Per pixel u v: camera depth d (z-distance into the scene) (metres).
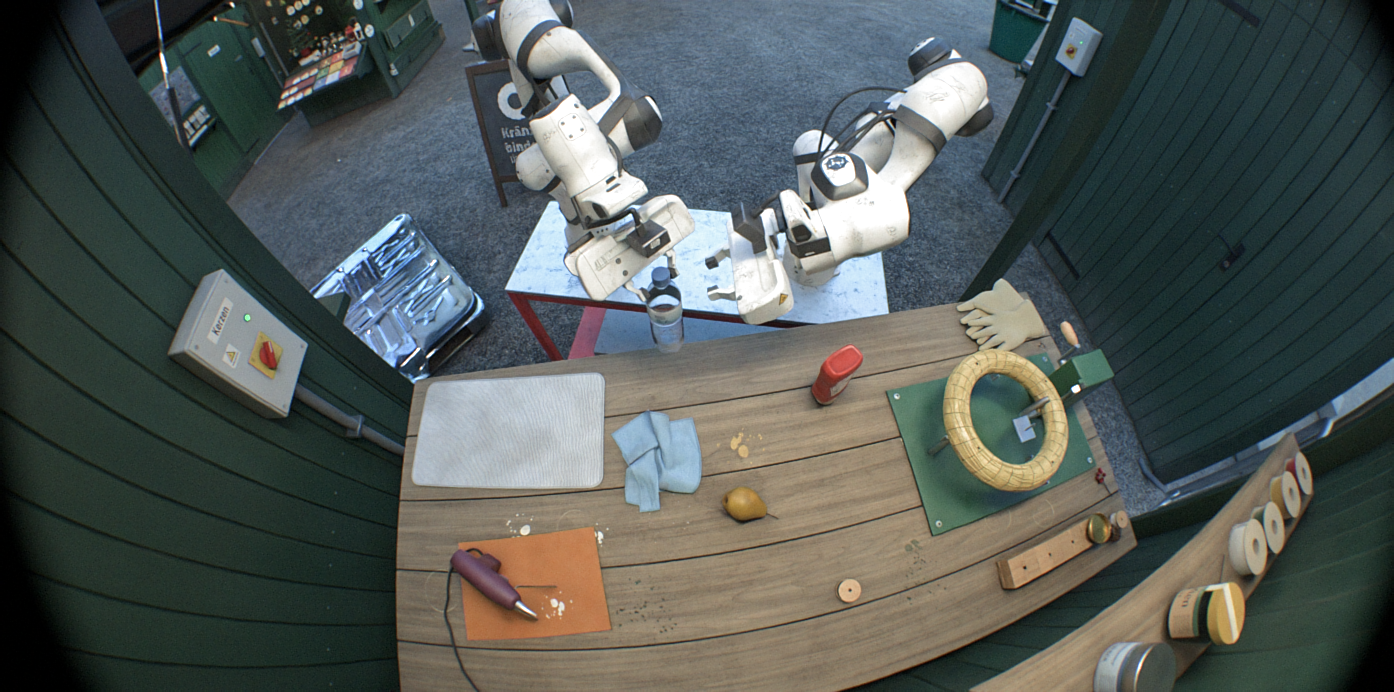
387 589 0.841
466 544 0.709
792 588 0.686
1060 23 1.599
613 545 0.730
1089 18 1.401
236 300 0.495
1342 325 0.470
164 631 0.203
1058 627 0.558
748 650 0.625
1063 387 0.751
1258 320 0.882
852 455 0.823
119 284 0.265
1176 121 1.128
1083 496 0.731
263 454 0.568
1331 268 0.506
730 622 0.654
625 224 0.620
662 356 0.951
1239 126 0.811
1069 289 2.067
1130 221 1.547
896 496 0.773
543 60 0.599
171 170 0.356
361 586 0.749
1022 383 0.757
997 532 0.714
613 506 0.771
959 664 0.603
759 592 0.684
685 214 0.643
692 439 0.845
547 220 1.301
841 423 0.862
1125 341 1.677
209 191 0.459
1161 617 0.247
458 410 0.867
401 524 0.719
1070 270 2.035
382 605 0.797
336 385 0.852
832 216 0.570
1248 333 0.936
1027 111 2.099
